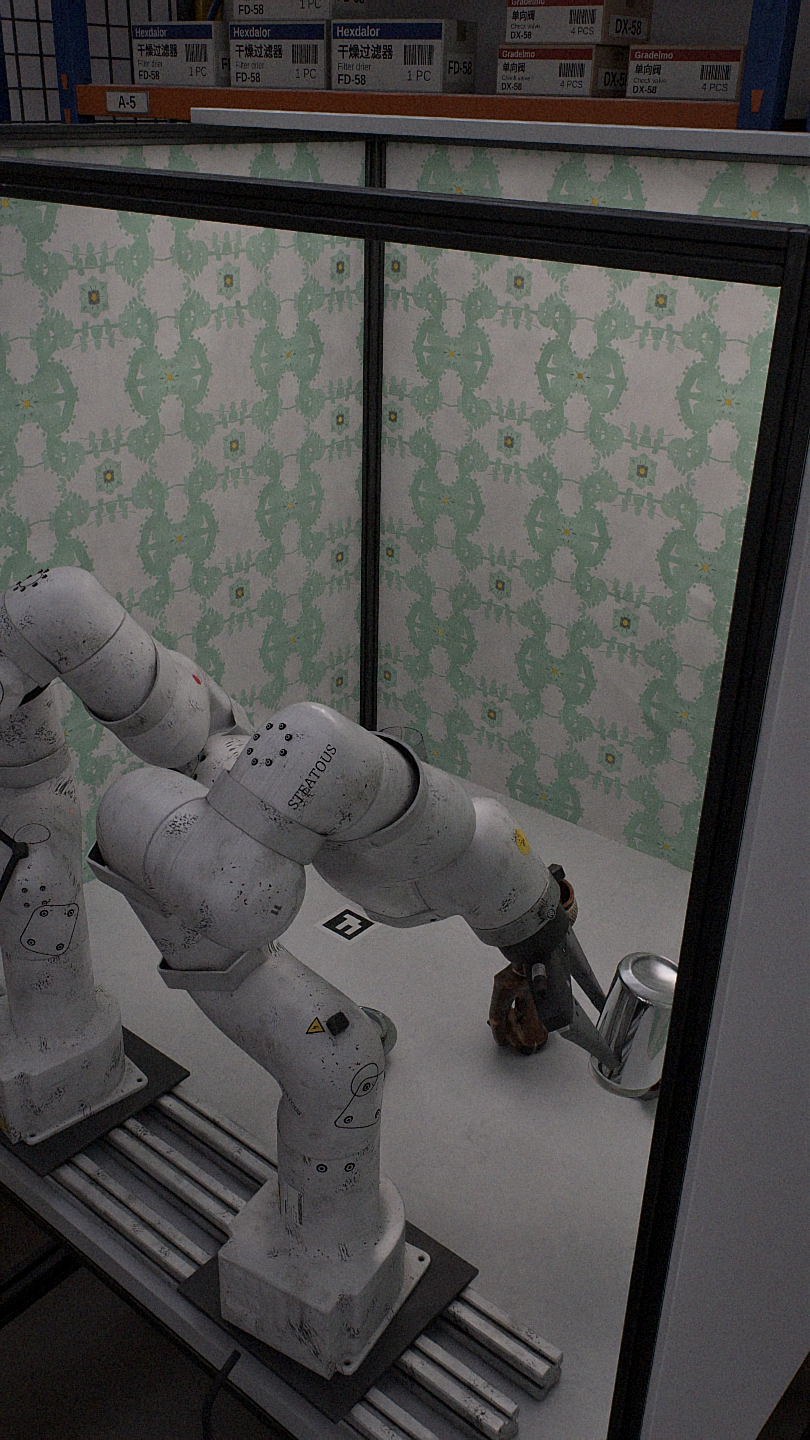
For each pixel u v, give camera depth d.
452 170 1.551
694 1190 0.625
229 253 1.483
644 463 1.514
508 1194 1.178
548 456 1.599
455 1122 1.258
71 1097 1.184
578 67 1.608
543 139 1.121
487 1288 1.085
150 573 1.540
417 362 1.683
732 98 1.519
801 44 1.783
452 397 1.665
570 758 1.740
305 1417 0.976
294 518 1.709
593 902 1.605
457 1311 1.028
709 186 1.352
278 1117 0.954
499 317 1.577
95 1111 1.207
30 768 1.183
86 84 2.017
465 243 0.526
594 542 1.597
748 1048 0.621
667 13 1.877
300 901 0.804
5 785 1.193
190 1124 1.208
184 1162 1.164
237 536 1.636
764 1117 0.687
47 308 1.319
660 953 1.513
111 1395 1.788
